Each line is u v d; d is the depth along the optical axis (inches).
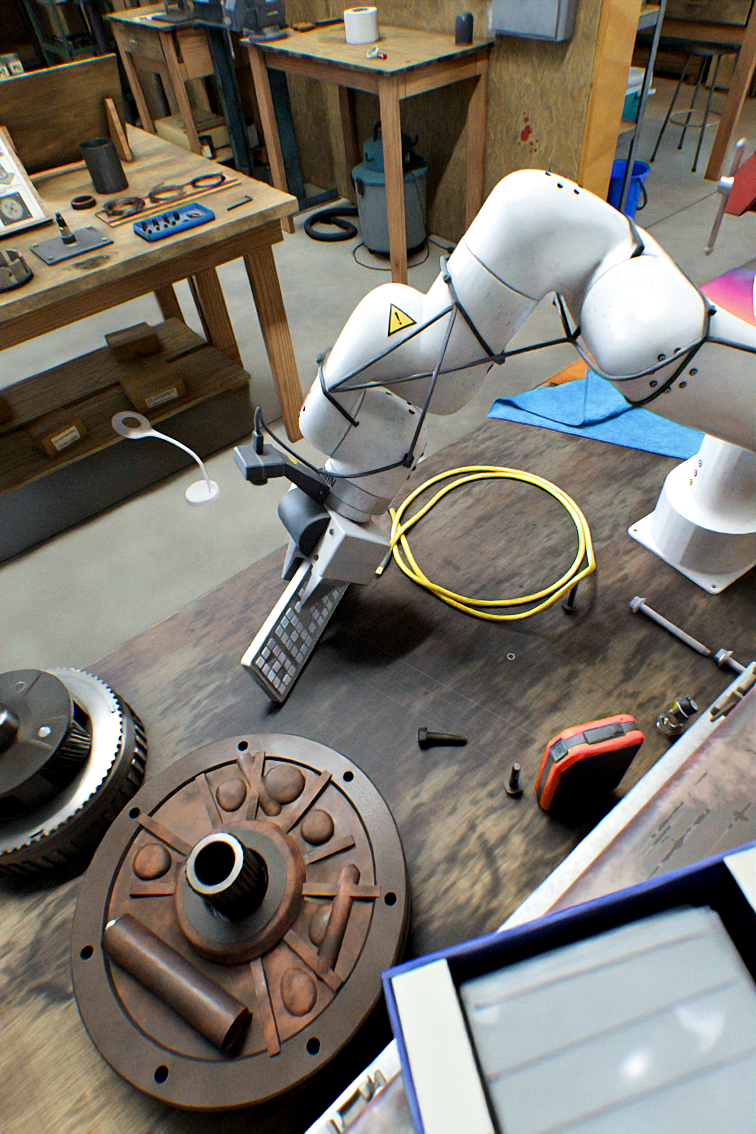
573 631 26.85
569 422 35.89
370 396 22.43
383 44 110.13
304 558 27.09
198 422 100.58
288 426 92.79
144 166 80.03
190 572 79.52
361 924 18.02
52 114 74.90
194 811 20.49
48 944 20.42
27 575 81.19
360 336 19.78
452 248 133.35
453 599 28.43
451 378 20.17
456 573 29.41
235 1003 16.34
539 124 106.95
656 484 32.35
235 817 20.13
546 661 25.99
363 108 137.55
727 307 43.11
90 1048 18.53
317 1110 17.26
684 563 28.18
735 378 16.52
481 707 24.83
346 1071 17.77
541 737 23.84
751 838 11.00
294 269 134.70
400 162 108.19
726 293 44.22
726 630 26.35
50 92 72.58
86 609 76.75
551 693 25.02
